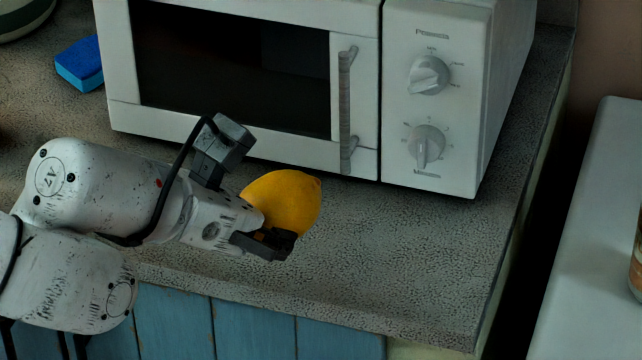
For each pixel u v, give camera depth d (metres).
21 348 1.732
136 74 1.624
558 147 1.952
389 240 1.557
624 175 1.708
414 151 1.534
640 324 1.519
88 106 1.755
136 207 1.205
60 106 1.757
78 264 1.101
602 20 1.862
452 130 1.527
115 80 1.639
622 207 1.664
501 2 1.490
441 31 1.448
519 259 1.732
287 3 1.488
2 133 1.718
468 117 1.509
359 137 1.576
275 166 1.658
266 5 1.498
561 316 1.531
